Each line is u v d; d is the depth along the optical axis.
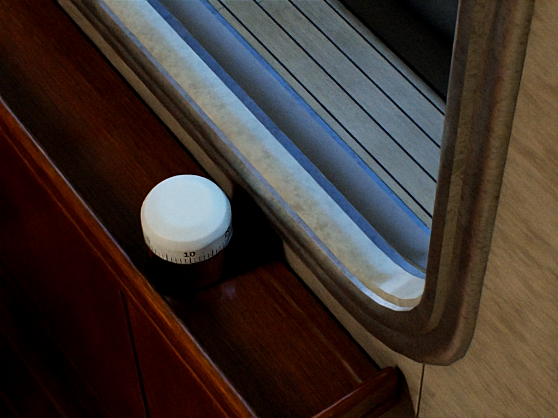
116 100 1.074
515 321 0.726
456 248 0.737
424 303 0.797
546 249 0.660
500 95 0.614
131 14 1.028
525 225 0.665
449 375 0.839
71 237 1.538
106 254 0.968
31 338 2.128
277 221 0.948
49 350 2.036
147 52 1.009
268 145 0.953
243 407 0.885
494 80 0.612
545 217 0.645
